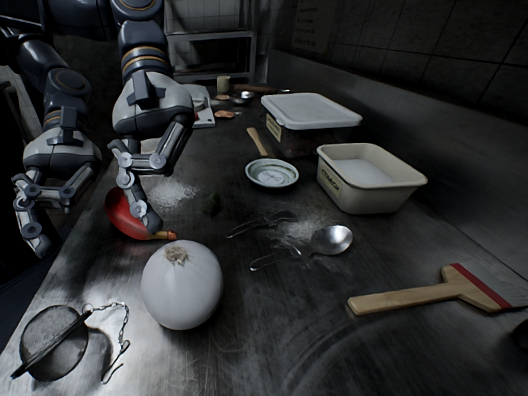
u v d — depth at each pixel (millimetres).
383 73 475
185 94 250
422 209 361
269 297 259
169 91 242
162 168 231
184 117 237
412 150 388
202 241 331
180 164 518
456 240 309
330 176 382
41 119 1843
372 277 272
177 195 422
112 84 1718
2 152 741
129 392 198
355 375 199
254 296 261
